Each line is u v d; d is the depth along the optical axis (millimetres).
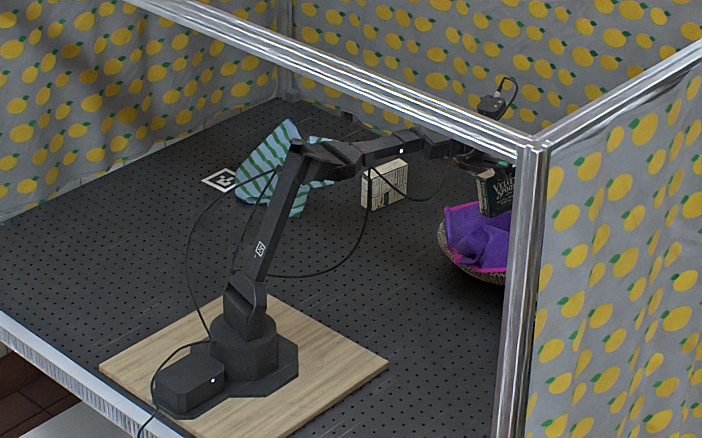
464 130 1633
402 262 2856
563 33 2853
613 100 1690
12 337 2629
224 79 3393
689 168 1879
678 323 2036
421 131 2498
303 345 2576
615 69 2794
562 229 1632
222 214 3010
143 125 3204
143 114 3191
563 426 1826
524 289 1657
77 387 2517
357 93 1728
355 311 2701
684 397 2147
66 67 2985
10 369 3706
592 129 1648
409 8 3132
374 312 2699
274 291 2757
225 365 2455
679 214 1914
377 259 2864
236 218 3000
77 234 2929
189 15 1906
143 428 2364
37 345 2590
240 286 2443
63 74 2987
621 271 1797
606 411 1942
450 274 2820
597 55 2806
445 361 2566
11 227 2949
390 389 2491
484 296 2753
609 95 1687
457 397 2474
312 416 2410
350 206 3048
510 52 2982
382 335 2634
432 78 3181
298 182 2368
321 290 2762
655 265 1899
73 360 2549
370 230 2963
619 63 2784
